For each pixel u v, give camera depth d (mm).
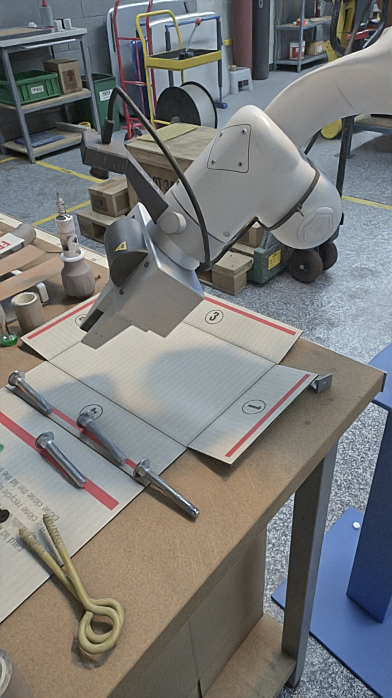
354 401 576
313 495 719
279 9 6581
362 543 1133
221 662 1010
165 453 526
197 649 876
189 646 841
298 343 667
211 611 860
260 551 943
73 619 402
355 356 2047
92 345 549
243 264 2409
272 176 443
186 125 2863
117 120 4879
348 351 2075
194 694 955
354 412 578
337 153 4021
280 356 637
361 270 2586
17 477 513
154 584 421
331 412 564
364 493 1535
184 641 815
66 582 417
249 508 472
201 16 4974
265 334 665
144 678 746
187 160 2437
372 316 2261
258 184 444
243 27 5878
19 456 534
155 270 448
